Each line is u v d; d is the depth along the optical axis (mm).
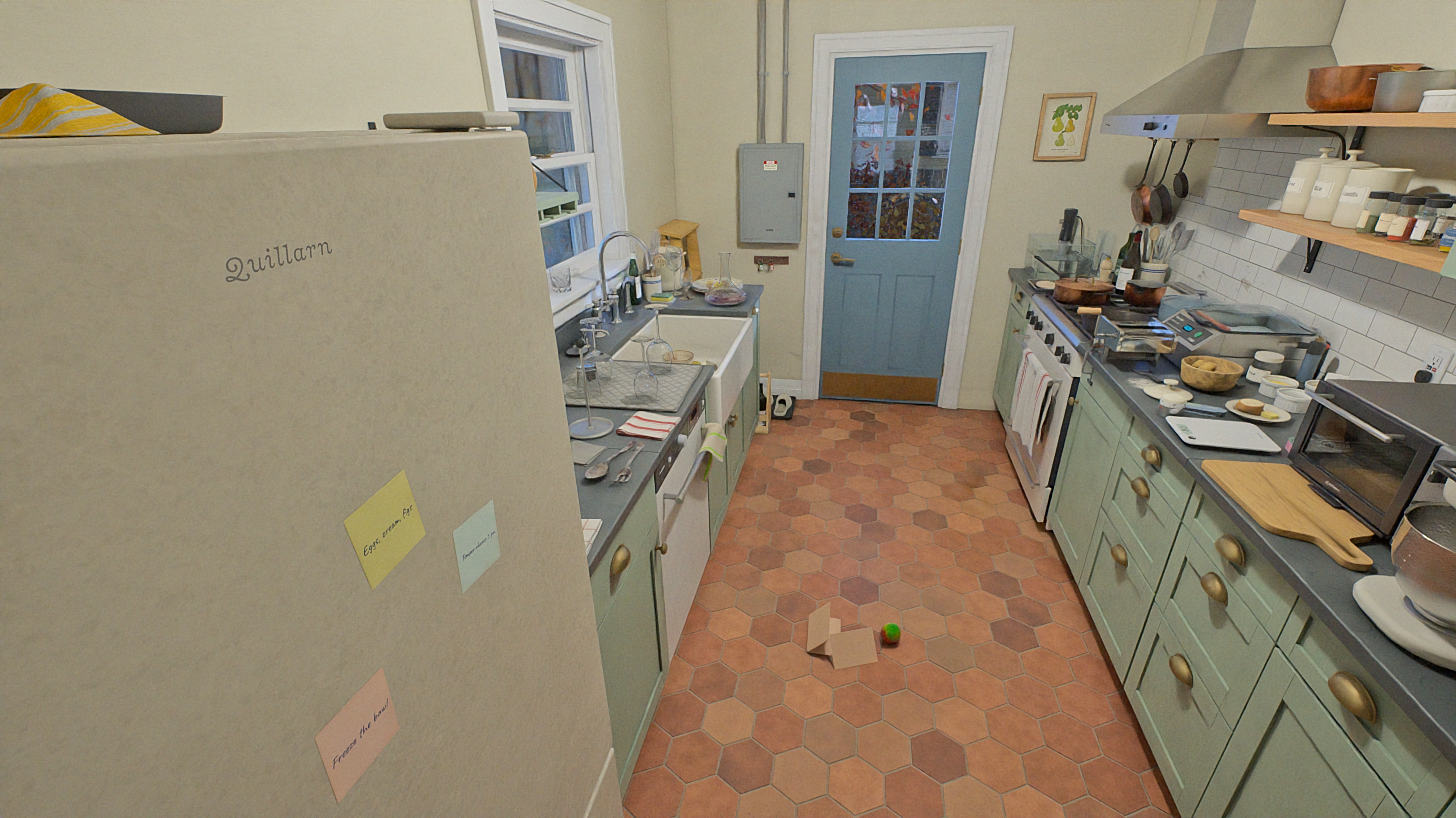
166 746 378
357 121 1402
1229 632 1448
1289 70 2066
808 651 2212
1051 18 3102
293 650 463
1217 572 1497
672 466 1900
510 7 1929
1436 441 1160
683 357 2997
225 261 393
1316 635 1187
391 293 536
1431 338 1641
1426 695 939
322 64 1302
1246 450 1618
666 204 3669
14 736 306
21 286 297
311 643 478
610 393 2035
